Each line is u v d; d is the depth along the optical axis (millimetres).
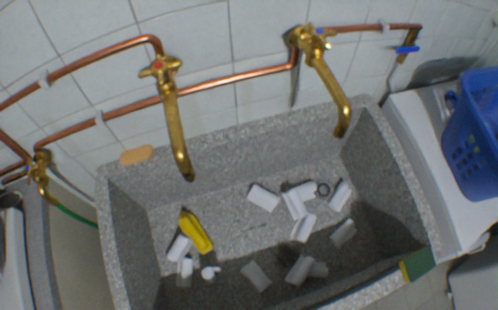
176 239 849
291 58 546
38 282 466
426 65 729
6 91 348
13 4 223
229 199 966
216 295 814
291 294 811
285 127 738
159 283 792
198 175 830
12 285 390
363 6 466
